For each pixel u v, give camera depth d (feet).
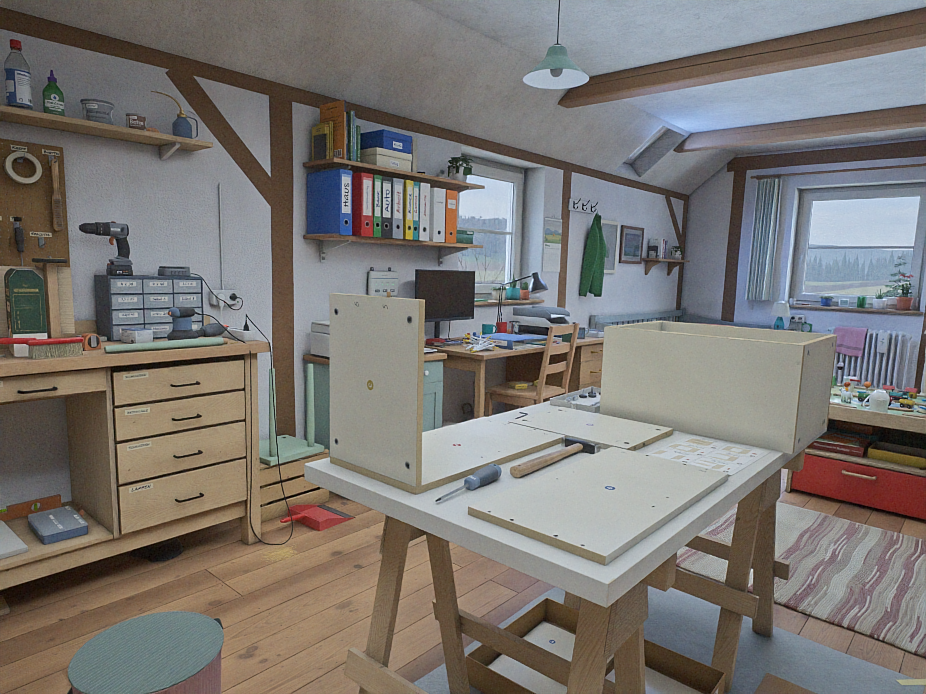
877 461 10.631
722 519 9.983
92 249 8.302
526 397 12.222
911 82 13.268
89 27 7.953
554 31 10.973
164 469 7.619
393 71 10.983
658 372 5.838
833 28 10.428
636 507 3.723
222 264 9.658
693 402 5.638
